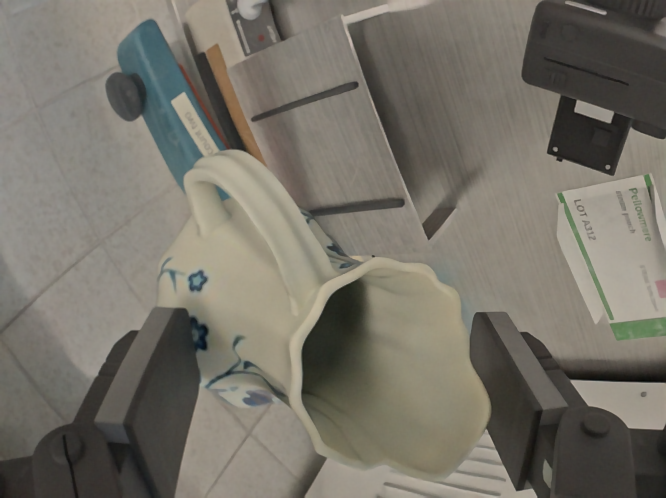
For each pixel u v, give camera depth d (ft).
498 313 0.344
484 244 1.728
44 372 0.769
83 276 0.947
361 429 0.270
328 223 1.511
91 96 0.954
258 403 0.287
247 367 0.255
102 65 0.979
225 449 1.404
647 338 1.824
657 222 1.447
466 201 1.632
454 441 0.296
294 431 1.768
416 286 0.297
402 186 1.340
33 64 0.729
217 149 1.175
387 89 1.438
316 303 0.220
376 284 0.315
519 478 0.266
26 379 0.703
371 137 1.263
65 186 0.888
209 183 0.250
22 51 0.682
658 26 0.894
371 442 0.264
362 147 1.290
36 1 0.678
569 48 0.864
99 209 1.012
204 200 0.255
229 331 0.252
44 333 0.790
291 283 0.219
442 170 1.578
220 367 0.259
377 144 1.272
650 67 0.852
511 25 1.241
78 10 0.848
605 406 1.815
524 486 0.272
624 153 1.398
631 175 1.435
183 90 1.039
